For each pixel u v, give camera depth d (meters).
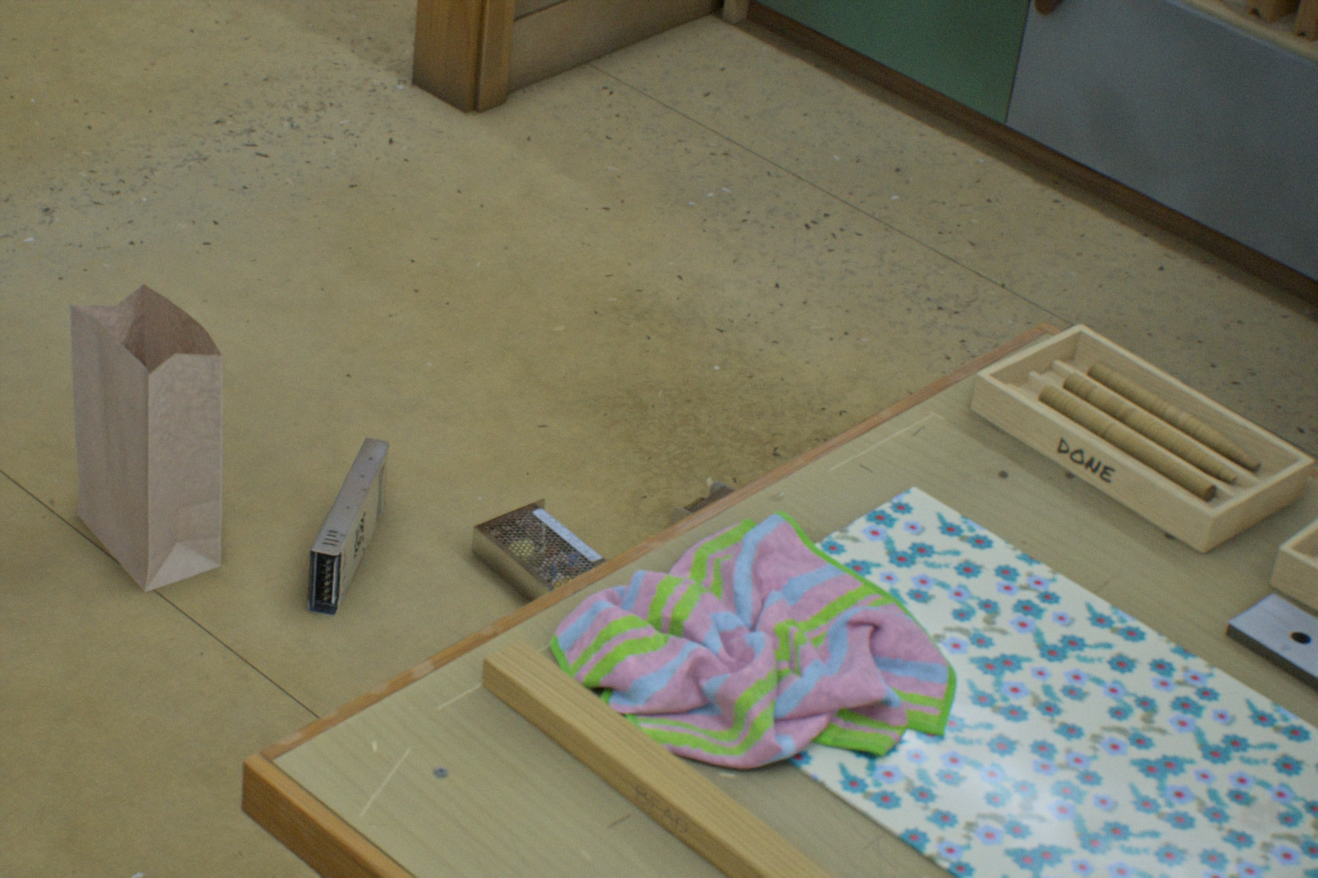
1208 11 3.600
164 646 2.960
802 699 1.664
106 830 2.732
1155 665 1.757
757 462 3.305
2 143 3.774
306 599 3.040
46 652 2.939
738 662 1.694
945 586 1.807
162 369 2.889
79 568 3.055
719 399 3.405
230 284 3.534
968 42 3.873
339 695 2.917
